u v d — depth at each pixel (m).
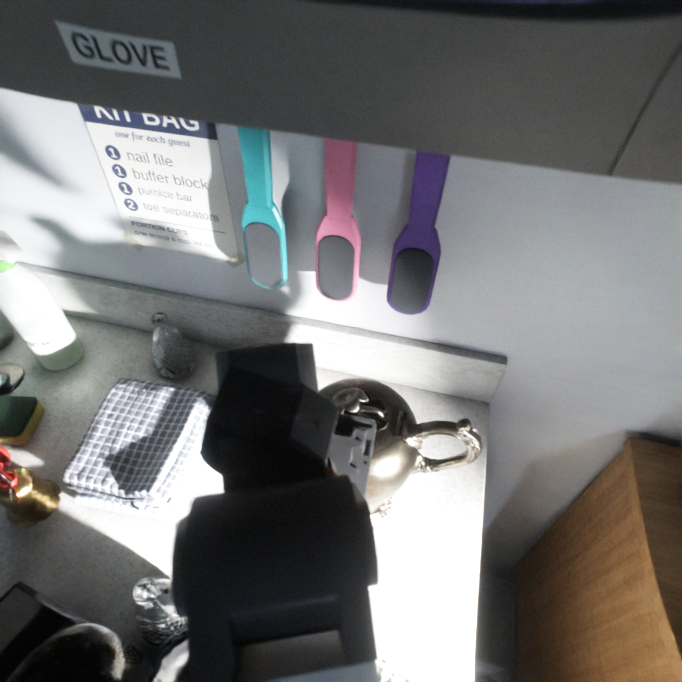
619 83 0.203
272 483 0.241
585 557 0.836
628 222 0.520
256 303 0.765
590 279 0.584
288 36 0.220
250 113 0.251
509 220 0.553
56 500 0.664
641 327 0.617
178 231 0.689
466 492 0.684
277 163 0.572
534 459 0.895
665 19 0.188
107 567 0.614
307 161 0.560
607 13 0.194
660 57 0.195
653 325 0.610
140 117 0.569
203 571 0.179
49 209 0.724
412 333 0.728
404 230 0.544
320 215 0.611
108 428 0.668
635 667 0.663
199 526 0.188
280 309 0.761
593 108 0.211
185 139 0.576
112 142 0.605
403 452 0.516
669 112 0.207
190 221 0.670
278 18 0.215
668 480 0.705
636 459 0.725
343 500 0.196
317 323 0.752
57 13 0.241
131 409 0.684
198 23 0.225
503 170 0.512
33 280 0.706
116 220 0.706
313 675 0.174
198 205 0.645
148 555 0.624
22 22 0.249
